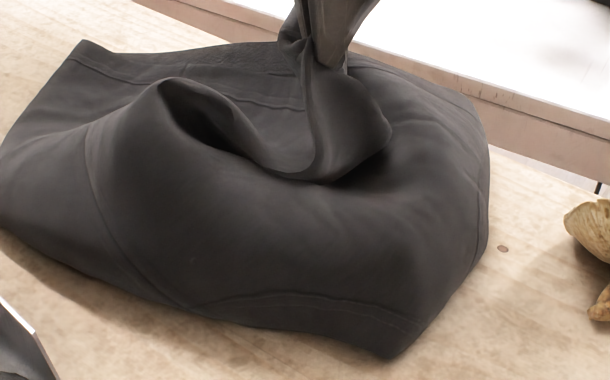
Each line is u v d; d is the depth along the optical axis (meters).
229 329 0.369
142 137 0.361
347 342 0.354
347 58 0.468
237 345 0.362
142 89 0.498
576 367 0.357
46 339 0.362
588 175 0.580
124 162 0.366
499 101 0.579
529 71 0.587
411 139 0.412
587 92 0.569
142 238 0.363
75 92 0.486
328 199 0.370
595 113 0.550
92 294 0.382
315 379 0.350
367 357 0.359
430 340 0.367
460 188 0.388
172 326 0.369
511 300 0.385
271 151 0.390
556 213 0.431
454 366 0.356
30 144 0.419
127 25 0.564
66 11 0.576
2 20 0.565
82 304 0.378
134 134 0.363
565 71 0.588
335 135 0.393
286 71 0.483
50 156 0.402
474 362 0.358
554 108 0.560
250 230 0.354
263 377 0.350
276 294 0.354
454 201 0.379
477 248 0.384
